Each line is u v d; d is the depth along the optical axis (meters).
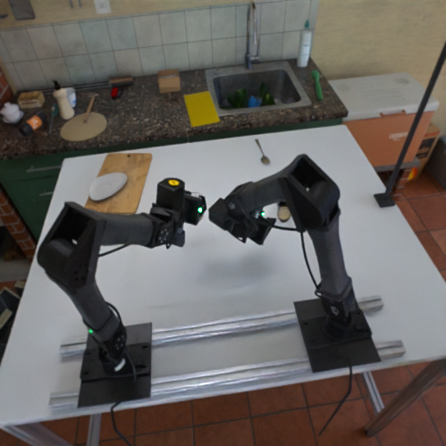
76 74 1.942
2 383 0.868
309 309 0.920
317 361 0.828
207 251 1.115
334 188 0.665
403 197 2.529
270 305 0.976
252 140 1.504
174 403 1.684
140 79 1.972
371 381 1.490
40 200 1.818
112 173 1.357
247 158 1.422
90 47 1.854
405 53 2.116
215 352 0.895
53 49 1.836
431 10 1.957
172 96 1.818
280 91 2.034
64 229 0.605
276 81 2.005
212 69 1.998
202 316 0.965
